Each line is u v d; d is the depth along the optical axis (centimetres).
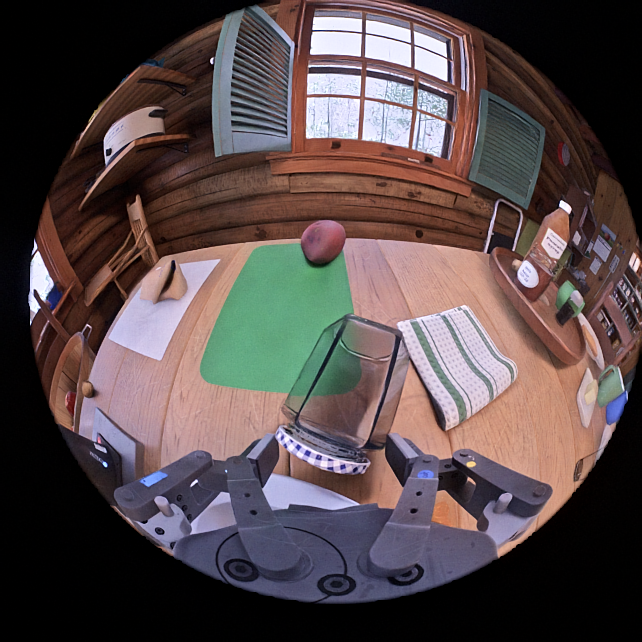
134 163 21.9
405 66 21.8
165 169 43.1
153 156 29.6
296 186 66.2
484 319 21.4
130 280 60.5
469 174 52.7
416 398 14.2
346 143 54.6
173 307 20.6
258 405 13.3
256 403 13.4
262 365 16.1
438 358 16.7
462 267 31.6
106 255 37.4
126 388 9.6
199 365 15.1
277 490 6.0
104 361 10.1
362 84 32.8
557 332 14.2
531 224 65.2
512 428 9.4
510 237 76.2
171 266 19.9
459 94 26.8
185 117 26.9
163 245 74.2
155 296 17.7
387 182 66.3
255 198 68.4
